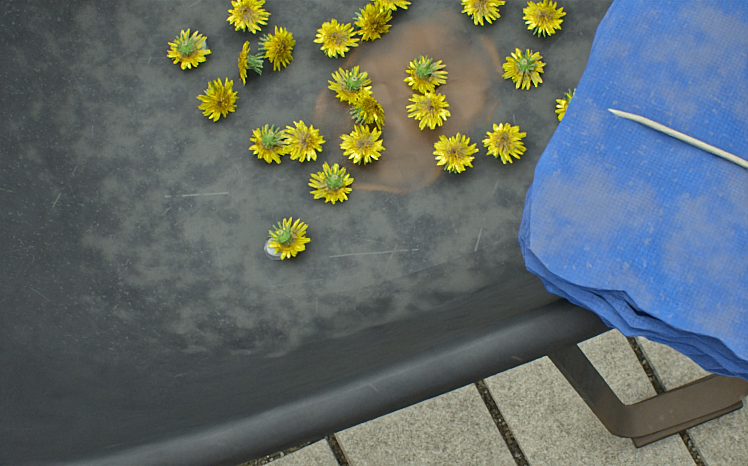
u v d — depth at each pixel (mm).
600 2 1686
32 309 1479
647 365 1986
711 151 1255
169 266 1570
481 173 1616
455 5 1683
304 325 1545
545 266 1222
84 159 1602
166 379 1448
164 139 1625
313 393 1238
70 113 1619
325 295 1567
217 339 1534
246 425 1225
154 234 1583
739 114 1266
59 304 1499
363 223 1595
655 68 1278
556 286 1236
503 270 1565
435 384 1242
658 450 1945
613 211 1232
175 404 1378
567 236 1225
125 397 1405
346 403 1234
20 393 1385
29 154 1577
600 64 1278
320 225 1594
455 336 1270
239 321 1547
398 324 1511
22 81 1610
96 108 1627
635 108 1269
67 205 1572
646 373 1982
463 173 1615
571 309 1261
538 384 1973
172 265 1571
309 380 1327
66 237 1551
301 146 1601
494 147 1608
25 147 1578
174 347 1512
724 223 1230
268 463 1934
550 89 1649
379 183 1611
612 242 1223
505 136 1609
